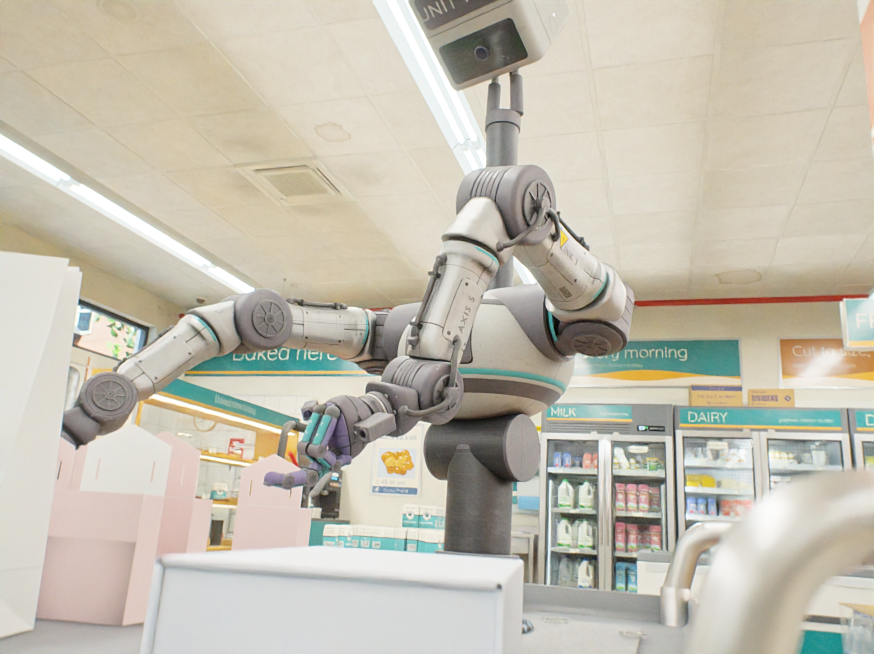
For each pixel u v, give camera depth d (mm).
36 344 394
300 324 1017
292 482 587
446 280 708
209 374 8401
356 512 7457
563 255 821
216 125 4430
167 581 250
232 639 241
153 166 5028
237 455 6160
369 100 4068
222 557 264
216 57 3768
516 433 969
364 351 1093
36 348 393
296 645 238
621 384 7033
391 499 7388
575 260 840
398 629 234
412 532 4527
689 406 6113
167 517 504
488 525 952
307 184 5116
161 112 4326
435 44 1173
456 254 711
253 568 244
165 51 3747
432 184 5016
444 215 5506
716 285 6641
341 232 5961
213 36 3603
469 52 1158
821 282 6403
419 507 4627
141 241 6451
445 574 247
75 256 6971
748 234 5506
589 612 650
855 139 4153
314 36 3559
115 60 3855
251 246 6403
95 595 441
